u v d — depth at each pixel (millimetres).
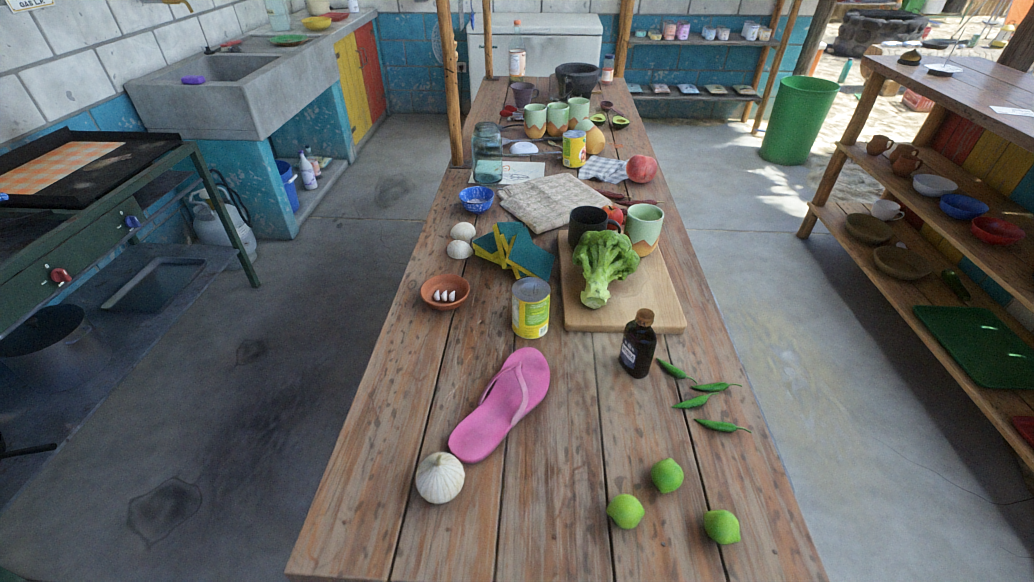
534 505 682
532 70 3557
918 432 1751
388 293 2390
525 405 779
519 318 917
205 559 1420
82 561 1417
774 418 1801
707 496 692
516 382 842
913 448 1700
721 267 2550
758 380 1945
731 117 4288
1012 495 1564
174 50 2568
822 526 1488
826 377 1956
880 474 1623
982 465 1647
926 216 1847
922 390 1902
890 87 4744
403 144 3880
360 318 2247
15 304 1299
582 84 1973
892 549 1434
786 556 627
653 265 1096
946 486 1589
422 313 1003
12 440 1457
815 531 1476
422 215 2990
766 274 2501
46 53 1912
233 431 1766
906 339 2124
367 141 3932
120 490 1589
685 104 4243
